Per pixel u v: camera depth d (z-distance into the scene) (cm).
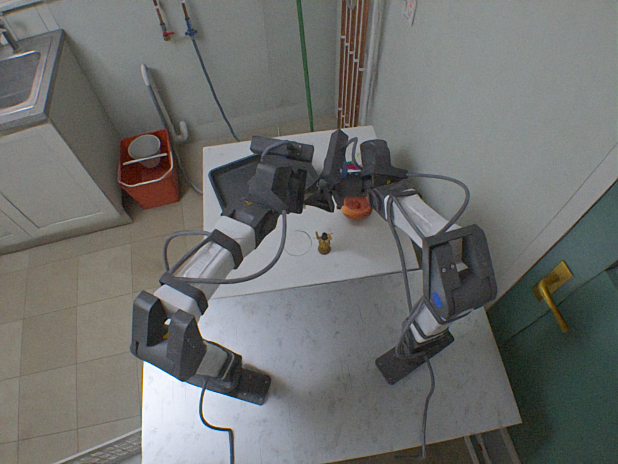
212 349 68.9
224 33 193.3
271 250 111.7
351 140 77.5
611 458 79.0
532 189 88.6
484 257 58.7
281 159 72.1
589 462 86.9
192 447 83.4
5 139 142.4
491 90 94.3
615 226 67.2
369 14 158.1
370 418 86.3
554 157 79.0
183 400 88.7
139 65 194.4
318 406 87.9
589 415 84.9
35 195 172.7
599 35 60.0
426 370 91.6
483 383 89.6
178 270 202.6
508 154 94.4
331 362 93.0
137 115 219.9
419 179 152.0
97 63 186.2
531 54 77.5
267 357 93.8
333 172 76.3
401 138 159.5
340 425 85.7
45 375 174.3
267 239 113.6
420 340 79.1
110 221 211.8
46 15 158.3
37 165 159.0
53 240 211.0
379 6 146.2
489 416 85.7
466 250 60.6
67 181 171.8
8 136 141.7
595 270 74.5
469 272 60.5
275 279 107.1
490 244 112.5
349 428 85.3
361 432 84.9
